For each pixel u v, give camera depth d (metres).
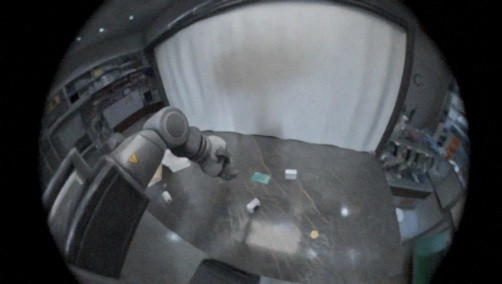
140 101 2.108
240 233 0.422
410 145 0.484
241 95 0.720
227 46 0.526
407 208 0.808
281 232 0.410
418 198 0.638
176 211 0.497
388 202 0.377
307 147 0.748
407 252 0.422
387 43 0.199
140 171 0.104
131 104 1.897
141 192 0.101
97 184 0.051
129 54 1.864
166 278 0.695
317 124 0.679
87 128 1.390
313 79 0.524
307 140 0.779
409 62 0.162
